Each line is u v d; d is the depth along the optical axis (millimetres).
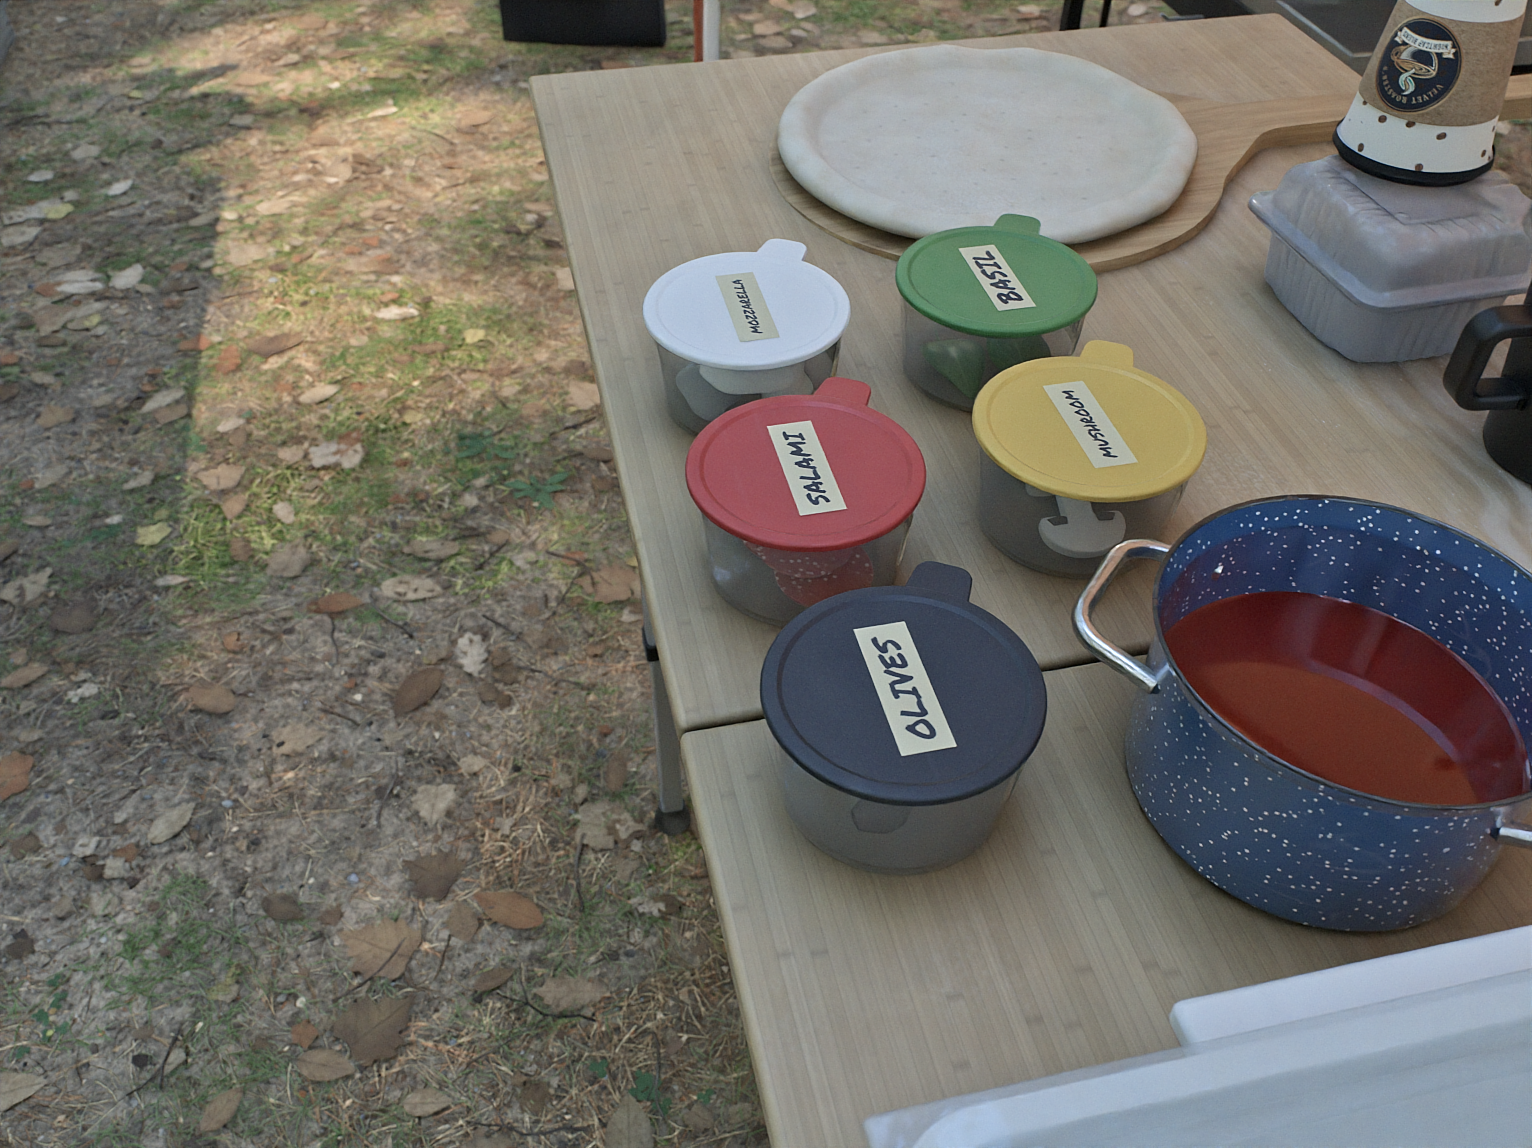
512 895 1468
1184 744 464
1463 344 618
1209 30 1067
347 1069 1323
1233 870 470
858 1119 422
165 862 1499
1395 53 688
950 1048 440
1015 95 941
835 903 479
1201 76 1002
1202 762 457
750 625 580
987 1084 431
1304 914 465
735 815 507
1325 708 500
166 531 1901
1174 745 470
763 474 567
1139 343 742
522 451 2043
